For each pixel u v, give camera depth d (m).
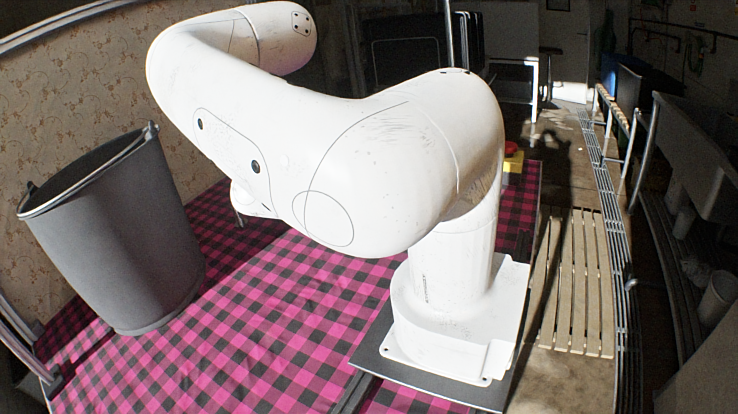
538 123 3.327
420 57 1.644
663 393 0.689
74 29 0.390
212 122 0.151
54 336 0.385
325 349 0.378
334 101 0.135
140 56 0.567
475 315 0.277
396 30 1.615
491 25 2.936
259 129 0.135
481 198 0.221
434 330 0.272
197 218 0.701
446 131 0.147
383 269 0.490
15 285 0.346
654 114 1.393
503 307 0.279
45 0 1.091
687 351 0.754
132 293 0.369
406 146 0.131
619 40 3.293
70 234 0.281
